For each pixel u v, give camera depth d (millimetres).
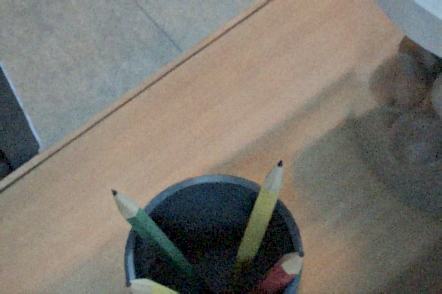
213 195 372
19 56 1540
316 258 410
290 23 460
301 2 465
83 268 415
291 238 353
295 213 419
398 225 413
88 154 438
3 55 1543
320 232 415
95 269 414
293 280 342
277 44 456
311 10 463
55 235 422
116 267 414
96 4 1572
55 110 1493
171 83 451
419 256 407
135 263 356
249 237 363
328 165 428
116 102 448
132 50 1530
